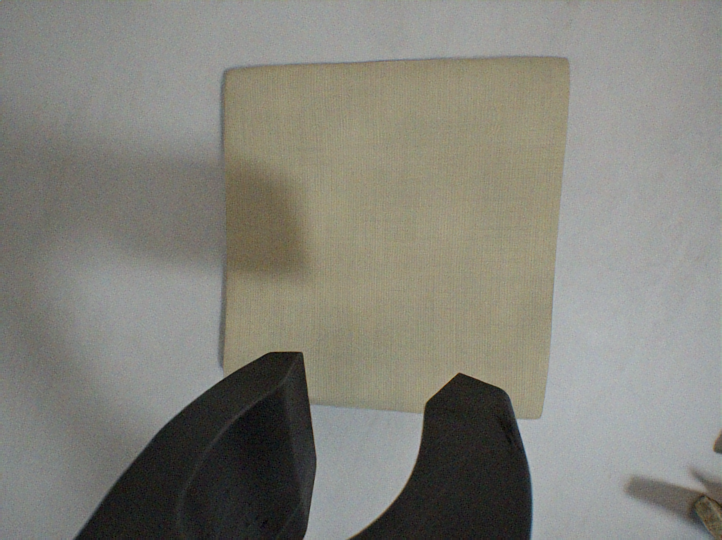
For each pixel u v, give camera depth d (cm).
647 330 32.1
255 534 11.5
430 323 32.3
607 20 30.3
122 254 37.4
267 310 33.9
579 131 31.3
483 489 7.9
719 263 30.9
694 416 32.3
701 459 32.5
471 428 9.8
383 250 32.6
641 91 30.4
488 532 7.0
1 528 42.3
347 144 31.7
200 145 35.3
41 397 40.1
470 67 29.6
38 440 40.6
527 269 30.7
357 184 32.2
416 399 32.3
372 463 36.2
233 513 10.3
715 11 29.3
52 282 38.6
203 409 10.5
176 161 35.8
